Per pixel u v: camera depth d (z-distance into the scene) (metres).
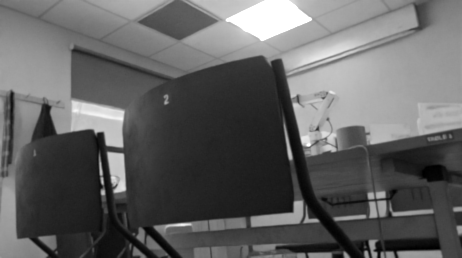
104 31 3.761
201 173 0.696
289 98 0.665
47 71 3.424
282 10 3.652
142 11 3.473
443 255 1.002
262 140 0.652
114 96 3.910
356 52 4.050
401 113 3.681
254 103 0.666
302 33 4.107
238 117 0.674
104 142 1.048
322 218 0.652
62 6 3.308
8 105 3.028
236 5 3.494
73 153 1.050
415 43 3.696
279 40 4.223
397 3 3.669
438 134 0.789
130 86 4.100
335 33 4.120
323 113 1.272
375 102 3.850
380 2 3.628
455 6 3.526
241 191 0.655
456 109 0.919
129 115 0.879
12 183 3.002
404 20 3.692
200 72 0.722
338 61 4.161
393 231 1.092
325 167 1.001
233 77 0.689
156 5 3.397
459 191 2.176
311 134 1.277
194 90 0.724
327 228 0.662
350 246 0.683
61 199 1.044
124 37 3.904
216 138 0.688
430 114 0.892
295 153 0.649
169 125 0.753
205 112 0.706
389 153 0.856
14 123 3.110
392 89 3.766
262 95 0.664
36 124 3.162
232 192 0.661
